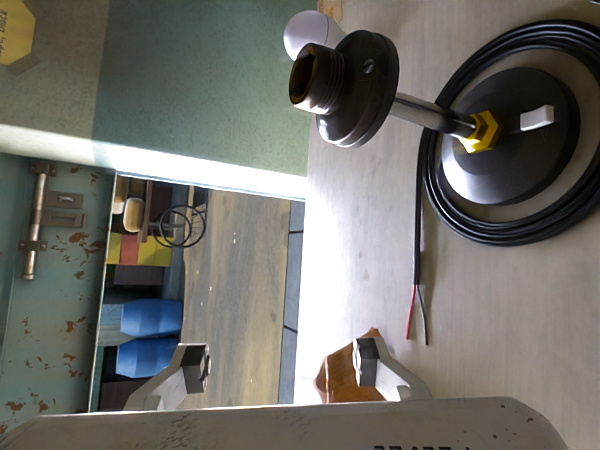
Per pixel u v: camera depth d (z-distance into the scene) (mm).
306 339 507
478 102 273
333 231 474
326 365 388
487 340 272
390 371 166
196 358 175
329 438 127
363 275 410
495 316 268
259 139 794
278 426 131
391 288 368
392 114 221
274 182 905
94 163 815
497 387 262
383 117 190
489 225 276
